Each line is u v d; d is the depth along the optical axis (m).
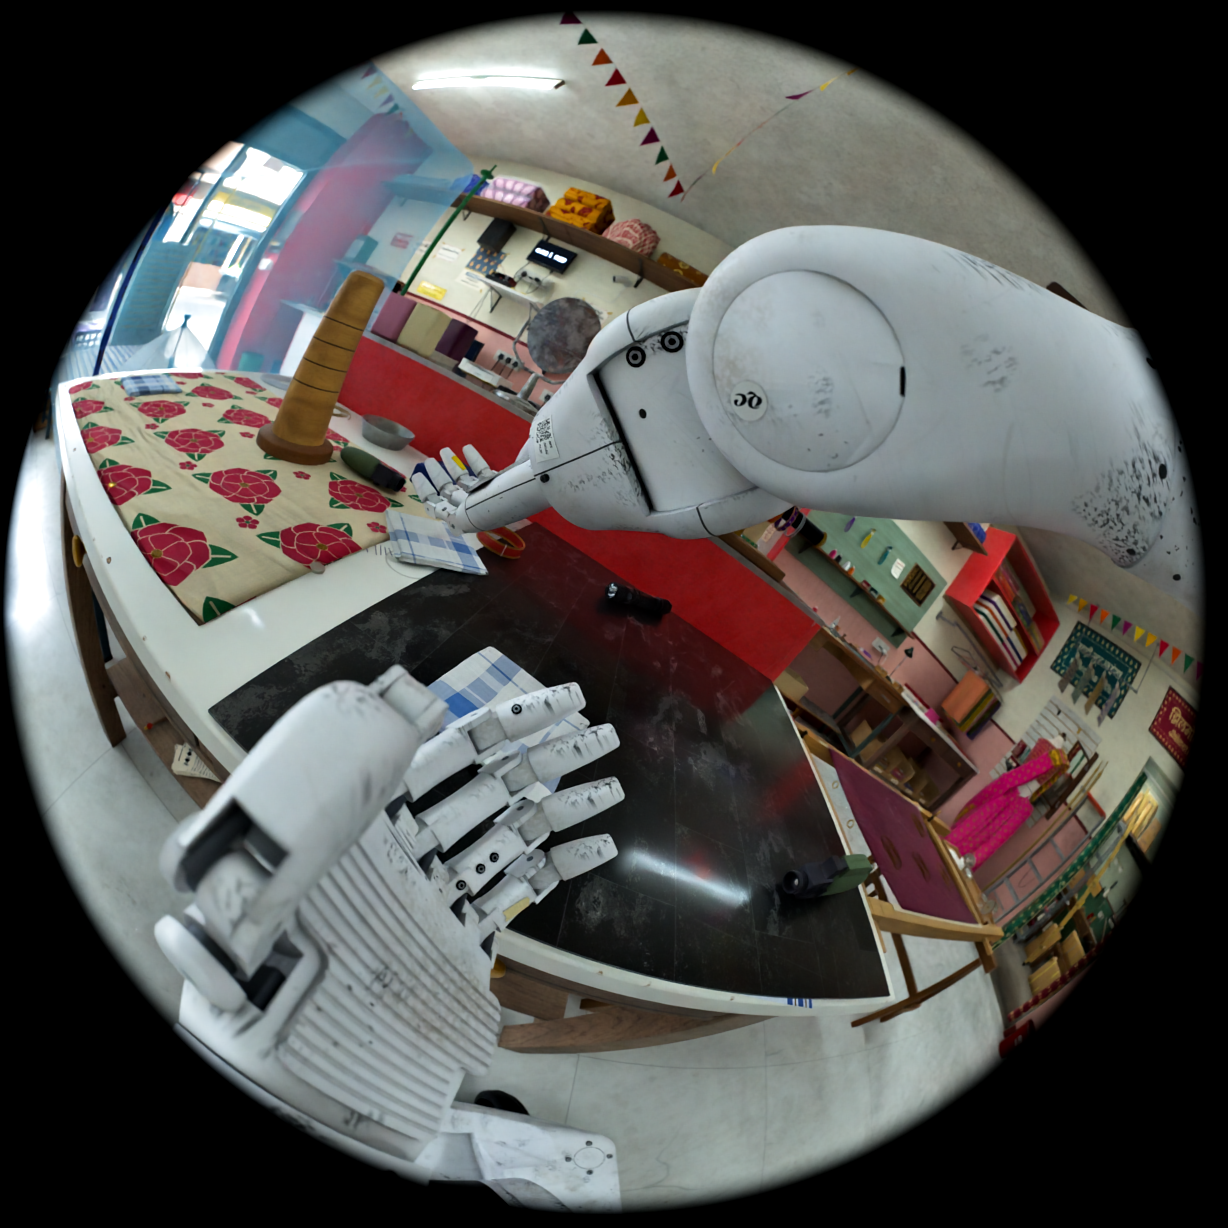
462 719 0.131
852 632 2.936
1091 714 1.529
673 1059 0.547
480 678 0.262
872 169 0.674
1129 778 0.852
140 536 0.143
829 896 0.264
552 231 2.032
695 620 0.706
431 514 0.285
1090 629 1.800
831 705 3.187
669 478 0.151
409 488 0.474
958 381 0.055
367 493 0.393
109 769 0.323
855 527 2.635
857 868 0.240
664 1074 0.501
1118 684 1.211
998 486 0.062
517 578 0.440
